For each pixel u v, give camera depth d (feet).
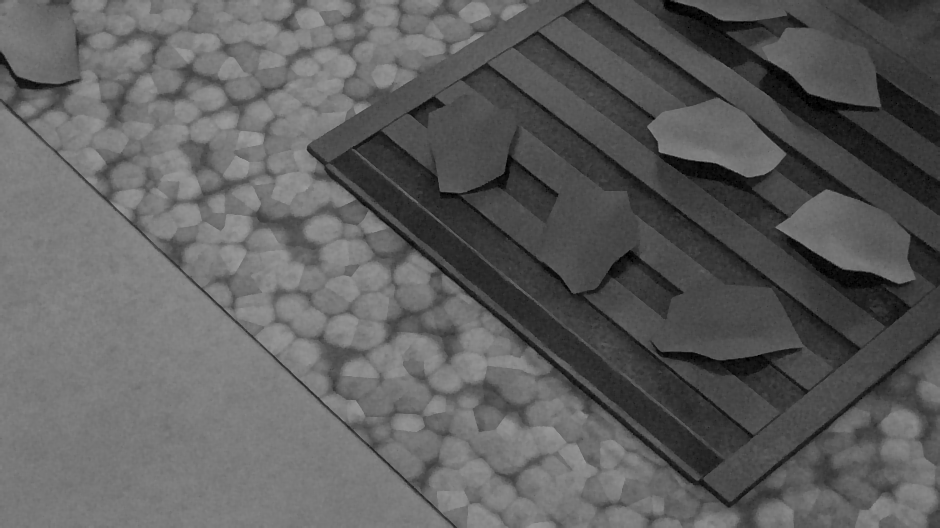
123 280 3.610
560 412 3.424
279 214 3.721
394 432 3.395
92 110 3.898
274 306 3.575
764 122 3.856
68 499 3.299
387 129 3.840
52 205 3.729
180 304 3.573
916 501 3.307
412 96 3.899
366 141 3.829
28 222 3.701
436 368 3.485
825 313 3.545
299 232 3.692
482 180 3.728
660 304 3.569
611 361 3.485
